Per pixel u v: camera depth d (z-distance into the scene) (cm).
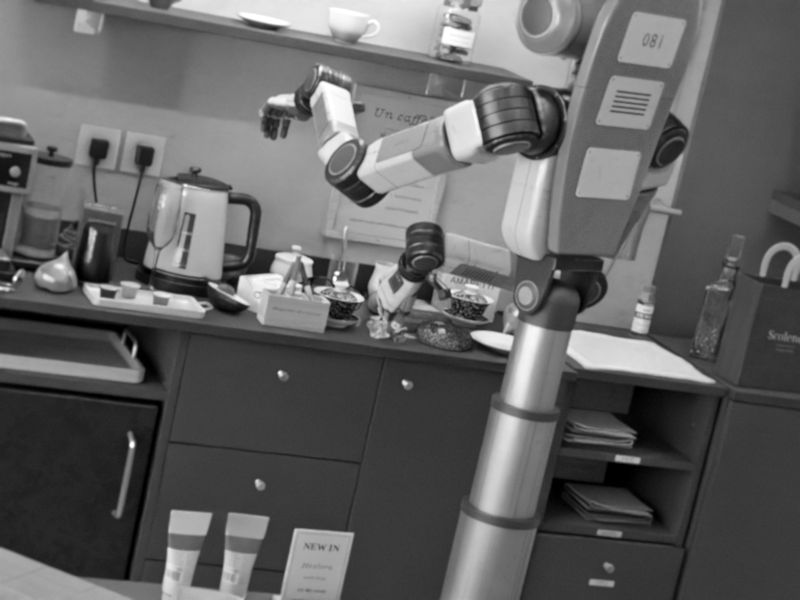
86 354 405.6
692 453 439.7
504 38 447.3
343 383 404.4
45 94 420.1
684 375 433.7
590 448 431.1
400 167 357.8
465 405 413.8
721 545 440.9
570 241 354.9
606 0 355.6
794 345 439.3
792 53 467.3
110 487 395.4
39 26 416.2
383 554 416.8
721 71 463.0
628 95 351.6
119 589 275.8
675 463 436.4
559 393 419.6
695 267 473.9
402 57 421.9
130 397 397.3
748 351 435.5
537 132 343.6
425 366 408.9
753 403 435.0
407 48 441.2
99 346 413.7
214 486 401.7
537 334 361.4
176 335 394.3
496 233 458.6
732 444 435.2
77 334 416.5
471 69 428.1
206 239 410.1
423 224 380.5
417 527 417.6
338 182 364.8
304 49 415.1
